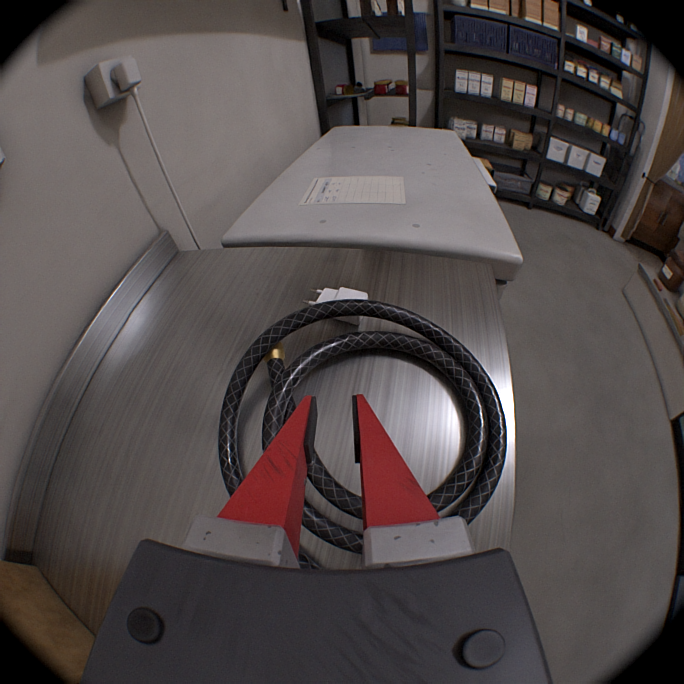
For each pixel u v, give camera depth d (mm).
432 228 404
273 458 82
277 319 310
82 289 275
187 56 283
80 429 247
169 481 210
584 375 1043
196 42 279
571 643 336
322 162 645
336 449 219
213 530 51
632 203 1320
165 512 192
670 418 738
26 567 103
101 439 238
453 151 660
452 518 52
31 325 199
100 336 304
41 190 168
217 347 296
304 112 845
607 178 1433
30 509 156
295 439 92
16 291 171
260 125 609
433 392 239
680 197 903
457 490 172
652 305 991
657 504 542
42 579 110
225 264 389
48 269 213
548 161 1536
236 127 518
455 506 179
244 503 63
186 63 292
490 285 307
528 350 1179
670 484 557
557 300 1338
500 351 253
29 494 162
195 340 307
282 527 56
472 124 1653
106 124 219
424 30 1157
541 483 820
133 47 174
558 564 601
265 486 70
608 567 494
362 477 78
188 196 448
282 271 359
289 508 64
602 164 1307
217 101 422
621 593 377
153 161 337
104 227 289
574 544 626
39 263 197
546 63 870
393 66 1559
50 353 232
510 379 234
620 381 972
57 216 206
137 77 184
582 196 1703
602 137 1095
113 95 182
